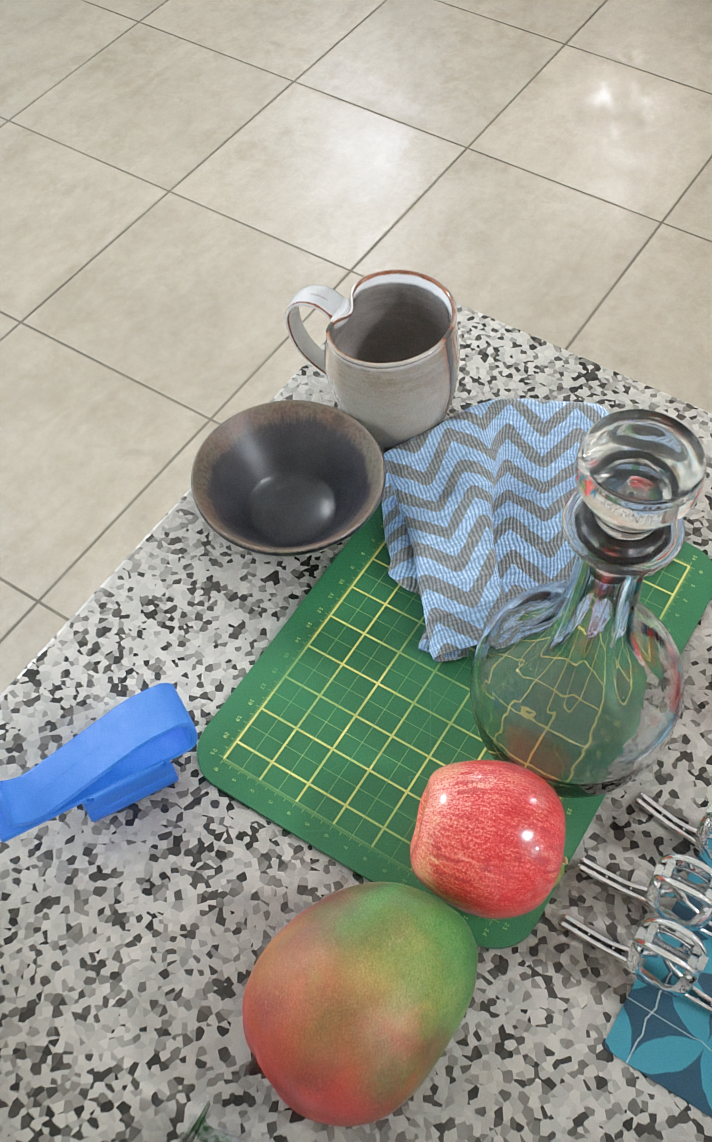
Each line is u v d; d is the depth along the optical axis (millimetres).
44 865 631
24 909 618
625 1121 556
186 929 611
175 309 2185
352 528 689
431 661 695
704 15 2712
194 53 2655
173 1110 562
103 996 592
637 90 2551
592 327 2142
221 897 620
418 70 2605
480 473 730
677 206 2331
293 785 652
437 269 2236
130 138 2481
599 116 2501
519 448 764
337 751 663
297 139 2471
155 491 1941
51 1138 555
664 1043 575
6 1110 563
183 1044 578
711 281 2207
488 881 553
